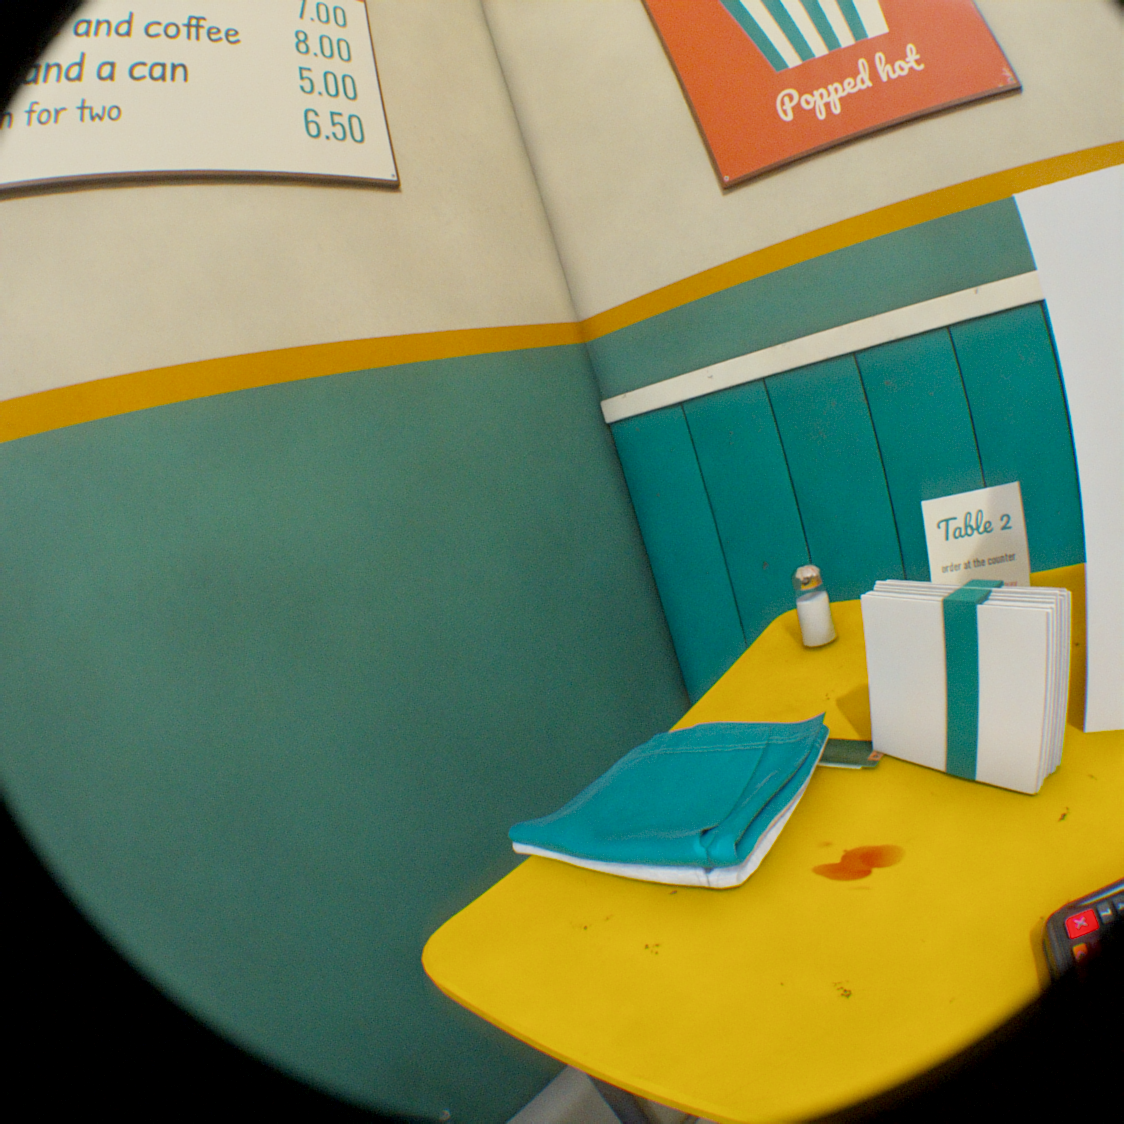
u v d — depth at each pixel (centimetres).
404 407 76.9
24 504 36.7
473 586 79.9
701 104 87.7
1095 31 49.0
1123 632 25.5
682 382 100.2
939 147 70.4
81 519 41.7
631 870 32.4
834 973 20.0
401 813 62.1
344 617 63.8
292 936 45.2
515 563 86.8
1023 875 20.2
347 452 68.8
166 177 51.8
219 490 54.9
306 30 68.8
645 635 107.4
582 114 101.2
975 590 31.0
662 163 95.4
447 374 83.8
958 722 30.8
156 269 51.4
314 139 69.3
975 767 29.5
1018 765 26.5
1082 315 24.7
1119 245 21.7
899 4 65.2
